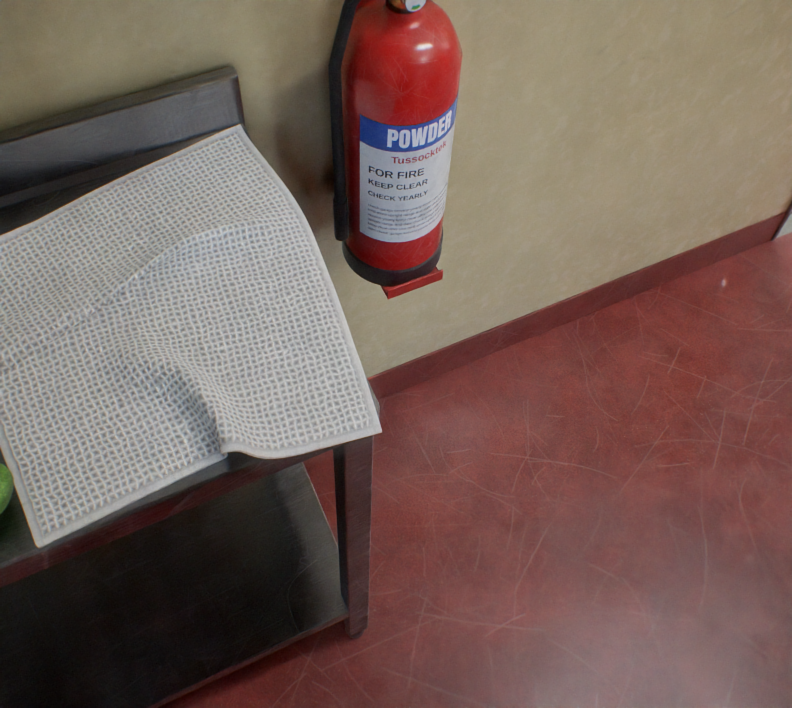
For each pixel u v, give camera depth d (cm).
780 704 155.9
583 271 183.7
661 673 158.0
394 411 184.8
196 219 99.8
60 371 88.5
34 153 97.5
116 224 99.0
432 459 179.2
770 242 213.6
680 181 172.7
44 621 141.4
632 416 186.2
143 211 100.1
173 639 140.6
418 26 95.0
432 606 163.0
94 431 85.0
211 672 138.1
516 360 192.7
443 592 164.5
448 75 97.4
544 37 124.0
